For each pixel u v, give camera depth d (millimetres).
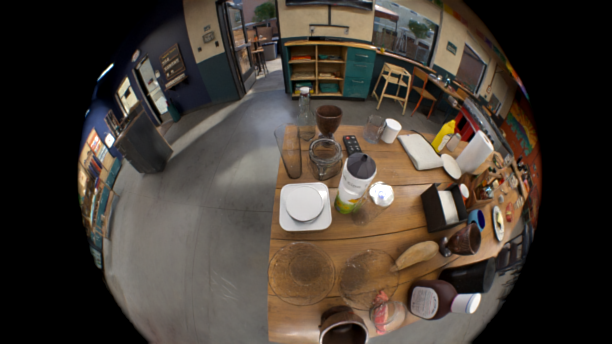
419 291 206
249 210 1183
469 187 347
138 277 505
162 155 1454
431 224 333
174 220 1081
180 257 871
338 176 472
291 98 2248
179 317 462
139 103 772
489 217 300
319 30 1414
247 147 1614
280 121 1869
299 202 338
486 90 1161
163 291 581
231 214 1158
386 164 495
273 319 235
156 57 951
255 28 3064
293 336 205
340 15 1164
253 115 2006
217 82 2000
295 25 1336
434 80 1512
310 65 1931
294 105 2102
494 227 246
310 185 388
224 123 1959
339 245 351
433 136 600
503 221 230
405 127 1804
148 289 488
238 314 667
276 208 415
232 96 2321
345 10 1076
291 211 326
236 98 2373
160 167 1423
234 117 2028
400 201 411
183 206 1182
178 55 1218
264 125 1837
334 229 377
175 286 676
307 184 389
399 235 351
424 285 204
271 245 354
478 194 325
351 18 1185
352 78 1780
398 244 337
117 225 790
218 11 828
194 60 1469
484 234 267
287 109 2041
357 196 295
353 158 245
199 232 1042
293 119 1882
